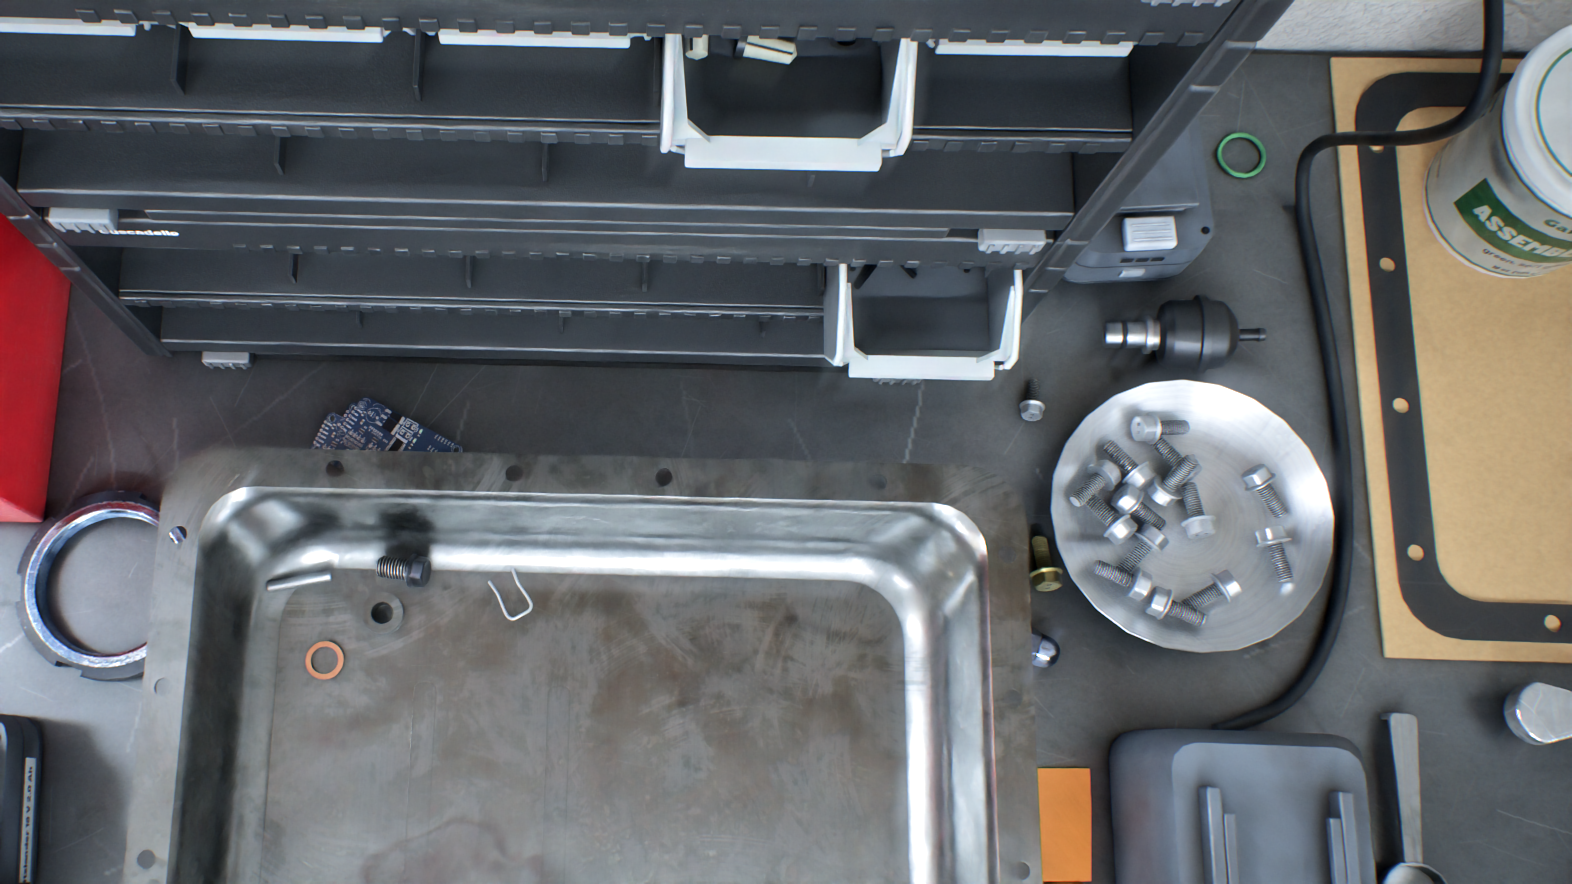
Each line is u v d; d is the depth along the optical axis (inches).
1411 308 34.03
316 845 31.56
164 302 30.27
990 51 21.30
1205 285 34.31
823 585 32.73
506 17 19.17
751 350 32.80
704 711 32.13
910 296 29.96
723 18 19.05
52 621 32.75
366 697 32.24
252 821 31.63
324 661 32.43
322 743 32.03
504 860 31.46
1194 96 20.78
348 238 26.69
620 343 32.86
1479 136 32.07
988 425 33.60
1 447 30.80
